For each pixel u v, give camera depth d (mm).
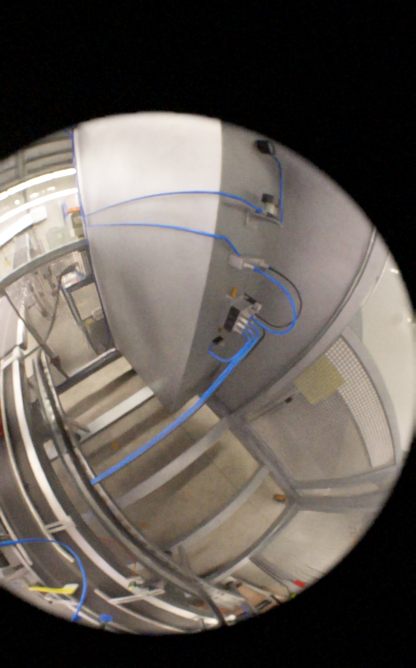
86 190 236
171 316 397
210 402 1029
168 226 188
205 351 507
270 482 914
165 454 1155
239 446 1149
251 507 814
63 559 159
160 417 1328
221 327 394
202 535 538
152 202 174
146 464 1112
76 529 256
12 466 335
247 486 695
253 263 225
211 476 1031
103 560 193
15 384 530
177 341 445
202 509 875
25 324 613
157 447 1188
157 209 183
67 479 997
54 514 271
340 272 119
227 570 304
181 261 249
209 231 159
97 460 1117
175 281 301
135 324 643
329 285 177
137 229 265
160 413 1348
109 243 399
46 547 175
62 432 525
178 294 321
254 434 805
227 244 187
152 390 1051
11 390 510
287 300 338
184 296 309
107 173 137
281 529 411
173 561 252
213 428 930
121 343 1059
